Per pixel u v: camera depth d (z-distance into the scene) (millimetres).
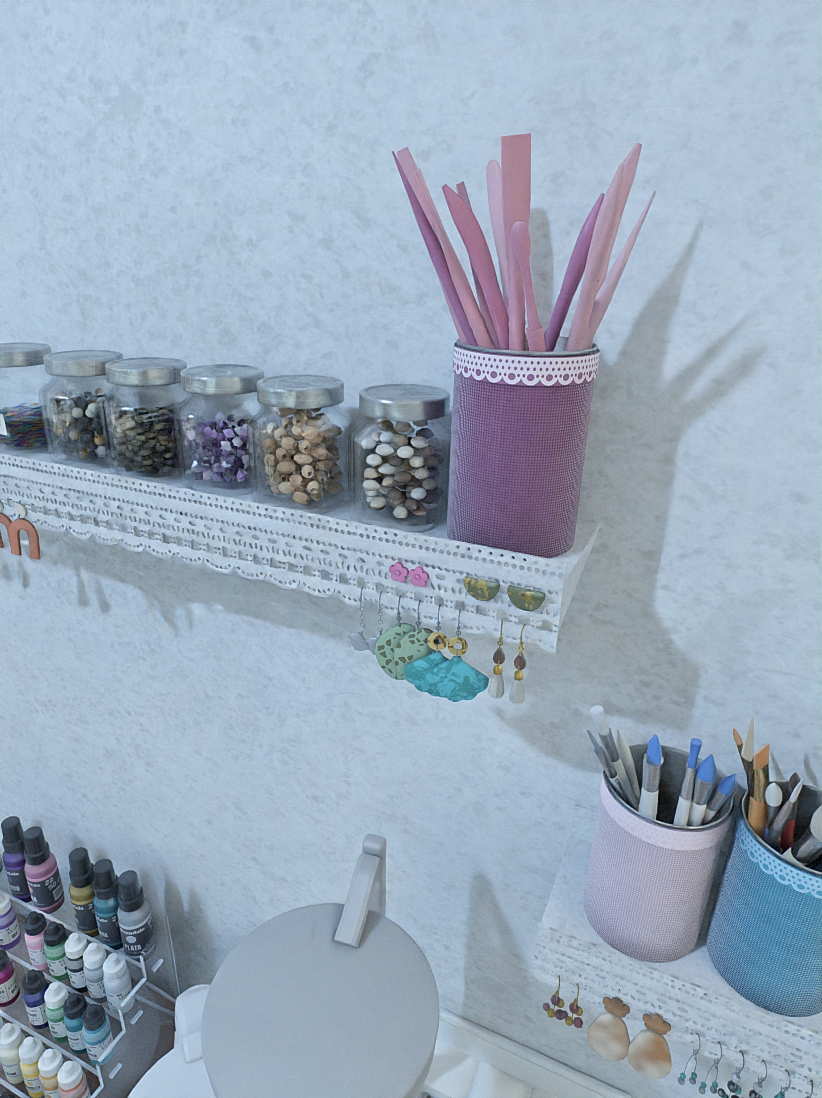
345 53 419
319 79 431
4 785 906
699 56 350
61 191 540
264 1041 423
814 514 401
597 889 466
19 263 584
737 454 407
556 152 391
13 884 818
